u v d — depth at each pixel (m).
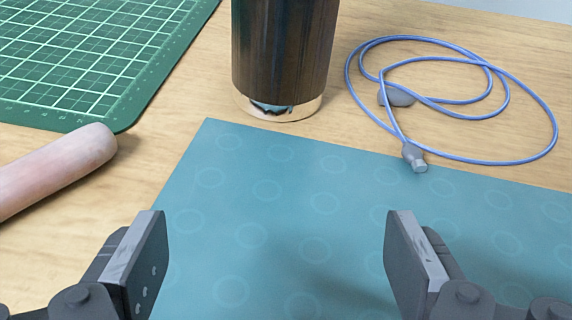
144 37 0.387
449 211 0.267
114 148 0.267
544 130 0.350
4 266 0.216
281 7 0.260
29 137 0.284
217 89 0.345
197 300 0.208
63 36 0.374
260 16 0.267
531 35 0.481
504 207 0.275
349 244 0.241
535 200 0.282
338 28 0.445
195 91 0.340
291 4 0.259
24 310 0.201
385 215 0.260
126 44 0.375
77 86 0.325
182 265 0.221
